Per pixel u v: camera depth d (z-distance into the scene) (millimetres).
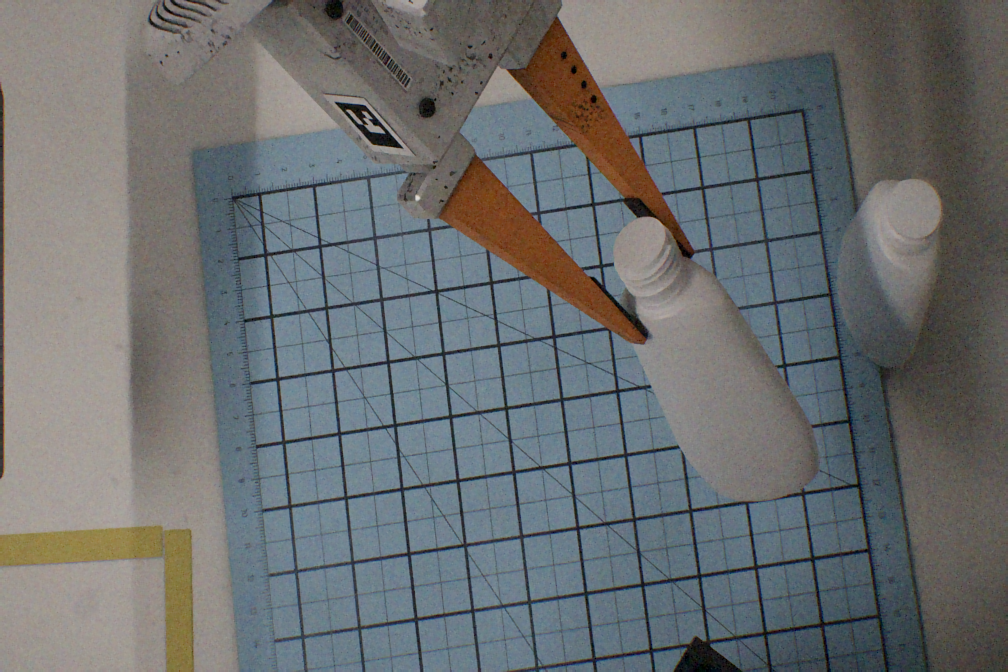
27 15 1232
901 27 1214
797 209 1192
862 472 1162
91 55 1226
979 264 1185
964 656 1143
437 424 1175
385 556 1161
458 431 1173
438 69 929
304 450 1174
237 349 1186
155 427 1182
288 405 1179
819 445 1165
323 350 1185
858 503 1159
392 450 1173
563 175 1200
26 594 1166
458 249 1194
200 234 1200
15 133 1218
